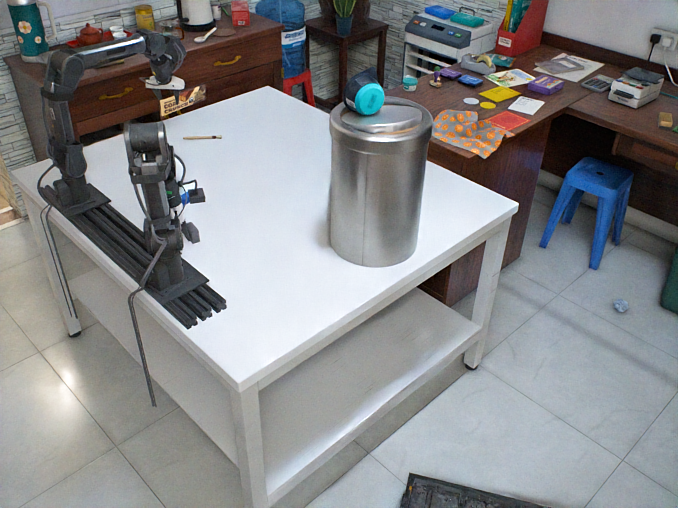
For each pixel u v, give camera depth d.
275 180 2.131
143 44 1.879
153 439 2.192
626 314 2.740
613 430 2.254
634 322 2.701
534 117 2.538
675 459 2.163
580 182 2.857
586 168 2.935
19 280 2.853
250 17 3.331
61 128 1.791
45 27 2.894
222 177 2.141
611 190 2.786
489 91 2.731
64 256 2.997
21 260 2.968
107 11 3.055
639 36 2.888
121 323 2.305
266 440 1.914
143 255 1.751
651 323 2.698
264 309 1.623
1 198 3.386
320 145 2.334
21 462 2.112
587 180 2.845
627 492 2.060
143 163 1.437
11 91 2.914
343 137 1.570
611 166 2.953
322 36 3.805
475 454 2.166
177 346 2.218
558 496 2.045
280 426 1.956
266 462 1.854
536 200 3.459
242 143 2.337
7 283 2.835
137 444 2.175
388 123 1.542
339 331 1.647
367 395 2.058
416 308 2.395
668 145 2.391
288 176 2.153
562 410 2.321
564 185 2.918
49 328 2.614
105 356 2.496
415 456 2.155
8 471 2.084
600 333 2.644
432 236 1.890
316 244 1.848
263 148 2.309
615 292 2.855
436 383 2.414
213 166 2.199
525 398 2.363
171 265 1.596
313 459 1.865
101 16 3.049
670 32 2.763
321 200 2.037
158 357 2.175
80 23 2.995
